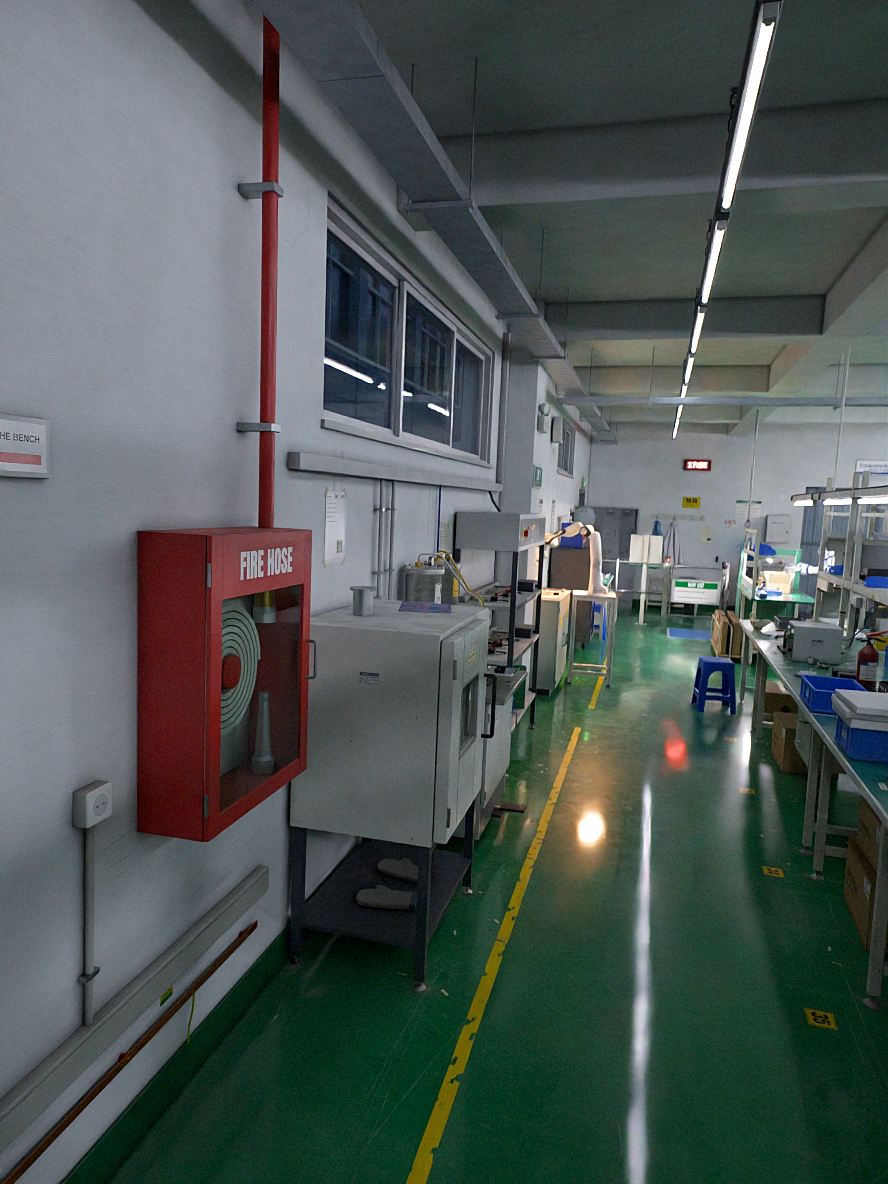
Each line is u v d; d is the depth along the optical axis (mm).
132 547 2026
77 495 1824
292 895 3048
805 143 3283
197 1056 2503
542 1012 2866
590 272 5633
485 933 3364
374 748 2889
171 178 2085
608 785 5200
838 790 5317
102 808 1921
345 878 3413
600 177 3498
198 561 1996
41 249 1678
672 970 3163
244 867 2732
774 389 8698
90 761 1931
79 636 1862
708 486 14165
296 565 2460
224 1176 2146
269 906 2943
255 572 2210
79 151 1767
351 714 2900
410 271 4022
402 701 2843
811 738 4263
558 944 3306
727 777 5466
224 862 2596
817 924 3574
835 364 8710
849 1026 2882
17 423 1624
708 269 3963
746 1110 2458
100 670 1942
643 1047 2711
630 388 9283
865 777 3133
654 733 6449
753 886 3900
